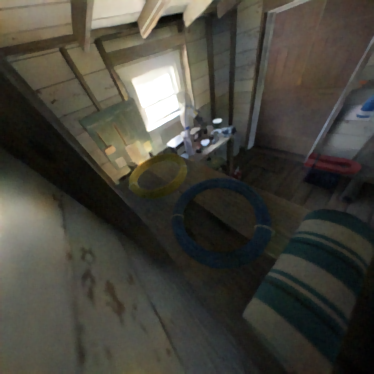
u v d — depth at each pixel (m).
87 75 1.192
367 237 0.228
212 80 2.050
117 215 0.437
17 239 0.133
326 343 0.167
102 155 1.556
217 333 0.676
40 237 0.159
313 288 0.197
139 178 0.645
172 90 1.850
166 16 1.315
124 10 1.010
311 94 1.888
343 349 0.199
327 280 0.200
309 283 0.203
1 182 0.169
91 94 1.201
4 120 0.214
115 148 1.524
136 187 0.536
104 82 1.288
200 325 0.514
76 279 0.162
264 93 2.284
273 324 0.186
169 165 0.660
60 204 0.258
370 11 1.271
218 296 0.275
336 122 1.772
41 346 0.092
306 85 1.884
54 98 1.122
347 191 1.730
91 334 0.130
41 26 0.826
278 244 0.314
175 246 0.370
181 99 1.389
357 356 0.193
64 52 1.001
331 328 0.173
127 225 0.486
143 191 0.504
